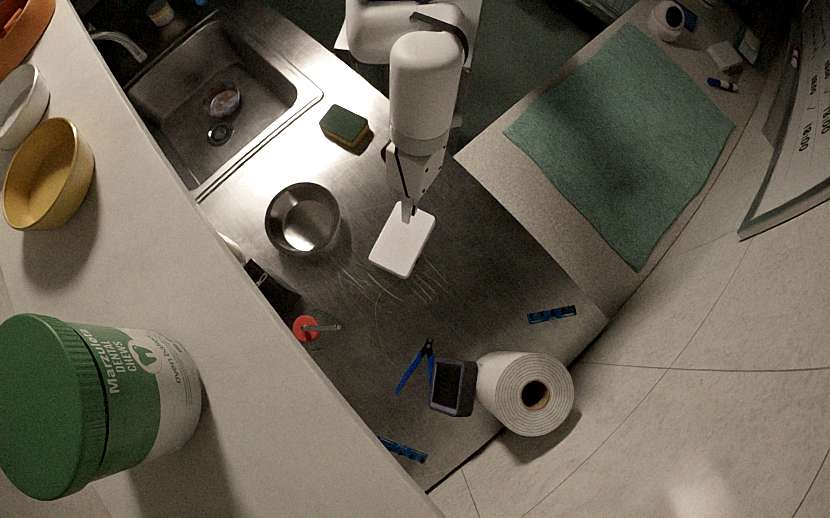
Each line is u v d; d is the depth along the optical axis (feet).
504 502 1.398
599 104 2.533
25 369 0.530
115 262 1.016
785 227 0.978
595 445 1.238
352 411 0.872
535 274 2.290
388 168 1.684
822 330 0.502
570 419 1.599
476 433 2.150
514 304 2.275
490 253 2.365
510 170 2.555
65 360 0.518
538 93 2.642
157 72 3.276
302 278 2.529
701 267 1.580
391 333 2.363
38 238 1.099
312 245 2.561
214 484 0.840
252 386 0.878
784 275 0.837
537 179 2.510
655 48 2.544
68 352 0.524
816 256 0.675
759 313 0.878
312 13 6.774
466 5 2.945
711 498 0.557
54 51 1.339
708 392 0.884
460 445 2.150
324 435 0.828
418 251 2.353
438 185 2.513
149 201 1.037
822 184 0.716
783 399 0.538
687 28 2.531
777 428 0.498
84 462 0.490
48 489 0.478
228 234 2.686
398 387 2.258
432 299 2.366
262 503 0.813
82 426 0.492
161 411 0.708
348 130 2.589
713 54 2.398
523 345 2.214
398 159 1.576
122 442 0.590
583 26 5.824
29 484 0.485
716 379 0.890
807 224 0.809
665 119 2.416
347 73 2.819
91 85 1.212
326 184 2.642
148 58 3.267
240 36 3.094
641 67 2.536
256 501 0.816
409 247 2.366
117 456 0.584
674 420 0.943
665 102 2.442
